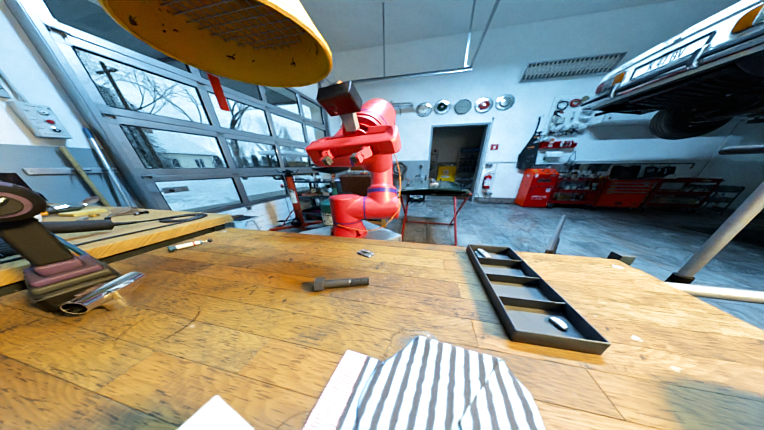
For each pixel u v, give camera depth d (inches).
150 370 7.94
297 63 16.23
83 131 44.97
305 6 109.87
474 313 10.88
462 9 108.81
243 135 81.06
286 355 8.53
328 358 8.39
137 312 11.14
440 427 6.04
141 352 8.72
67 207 28.74
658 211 135.29
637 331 9.63
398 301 11.89
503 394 6.93
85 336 9.57
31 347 9.01
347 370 7.82
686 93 62.88
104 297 10.55
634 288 12.96
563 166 143.25
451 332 9.65
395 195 35.61
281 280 14.18
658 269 60.74
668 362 8.11
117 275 12.89
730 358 8.26
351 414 6.43
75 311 10.00
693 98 64.75
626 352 8.56
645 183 126.53
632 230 96.76
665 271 59.57
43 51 38.70
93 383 7.48
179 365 8.14
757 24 43.98
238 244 20.85
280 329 9.90
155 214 28.52
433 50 131.40
